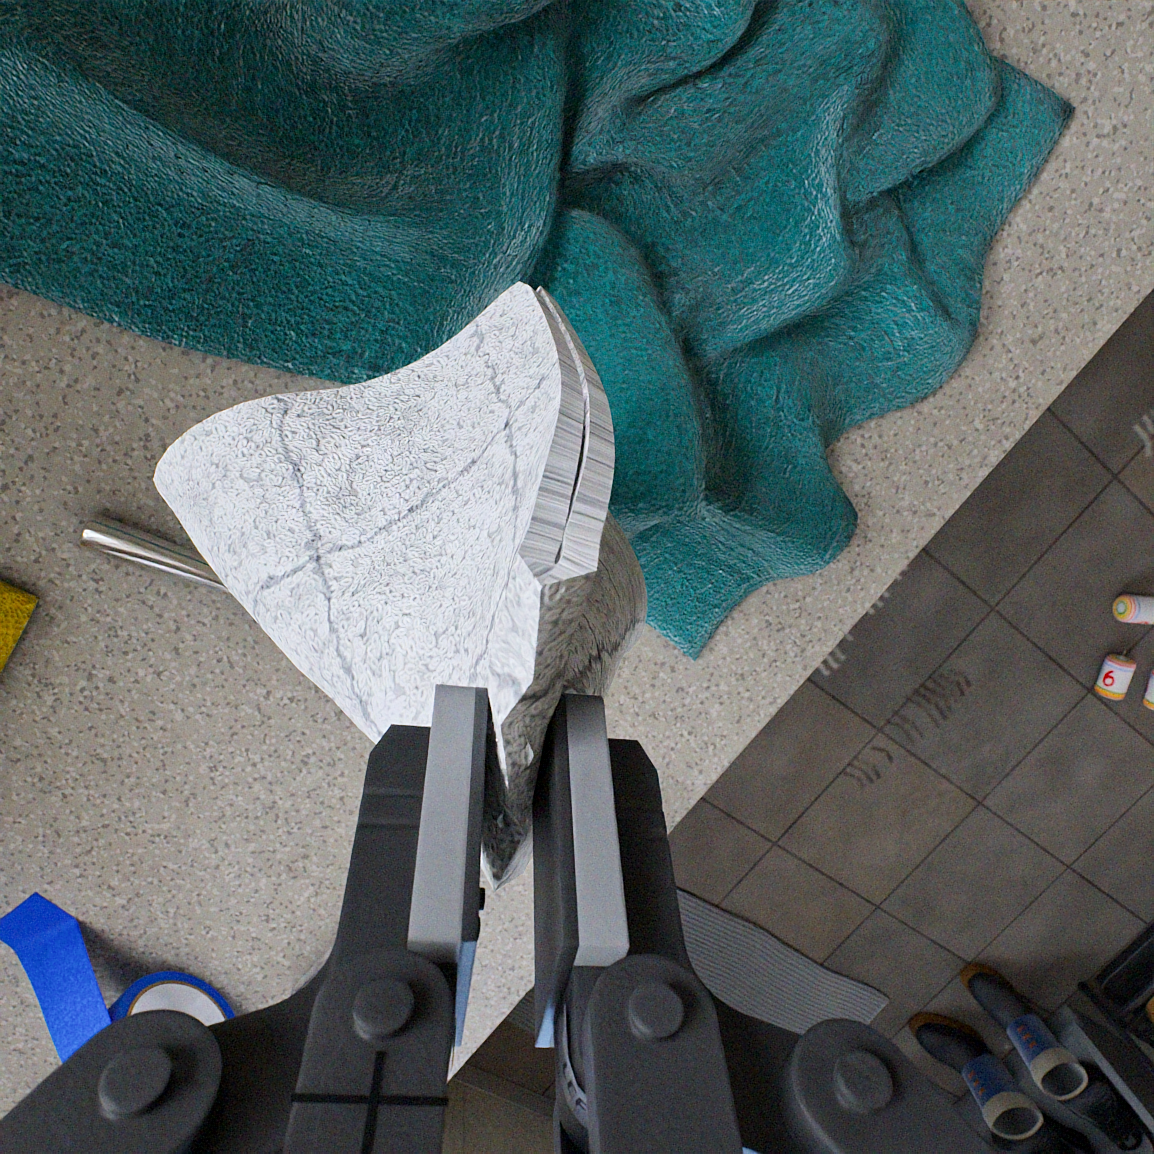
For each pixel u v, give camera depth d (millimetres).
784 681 495
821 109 368
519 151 355
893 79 374
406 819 97
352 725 464
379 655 139
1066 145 409
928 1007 1937
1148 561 1587
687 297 385
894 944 1848
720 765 510
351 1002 75
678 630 467
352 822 486
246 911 497
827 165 372
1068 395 1442
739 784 1633
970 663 1611
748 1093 80
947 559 1522
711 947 1760
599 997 79
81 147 343
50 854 465
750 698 496
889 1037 1953
